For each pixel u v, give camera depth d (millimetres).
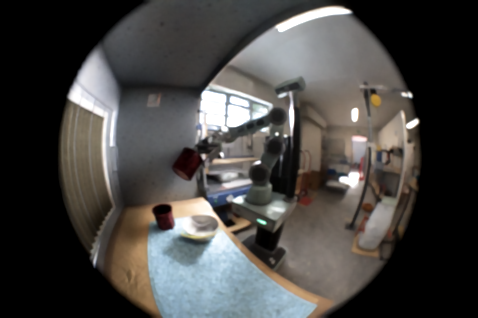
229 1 64
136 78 279
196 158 340
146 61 209
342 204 1688
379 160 541
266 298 96
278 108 515
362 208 1229
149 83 364
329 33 400
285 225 1460
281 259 657
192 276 150
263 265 209
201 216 365
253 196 575
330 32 375
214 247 274
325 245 845
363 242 448
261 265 209
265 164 567
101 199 151
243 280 158
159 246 218
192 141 580
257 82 1919
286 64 1362
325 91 1875
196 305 63
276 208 525
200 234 317
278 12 88
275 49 1051
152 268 125
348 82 1161
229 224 1283
